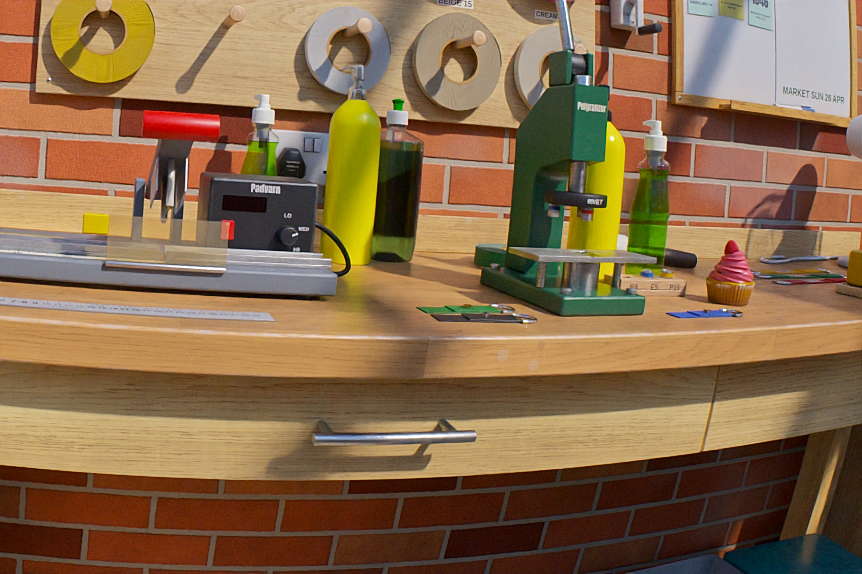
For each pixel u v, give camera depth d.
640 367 0.569
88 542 1.170
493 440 0.631
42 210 1.140
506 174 1.123
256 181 0.796
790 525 1.019
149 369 0.593
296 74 1.123
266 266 0.744
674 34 1.089
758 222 1.092
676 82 1.086
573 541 1.123
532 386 0.628
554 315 0.655
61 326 0.596
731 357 0.562
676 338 0.566
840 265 0.967
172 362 0.592
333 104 1.121
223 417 0.645
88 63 1.118
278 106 1.125
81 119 1.157
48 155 1.161
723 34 1.082
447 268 0.950
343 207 0.959
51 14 1.141
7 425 0.655
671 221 1.105
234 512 1.156
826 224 1.080
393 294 0.762
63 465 0.653
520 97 1.103
